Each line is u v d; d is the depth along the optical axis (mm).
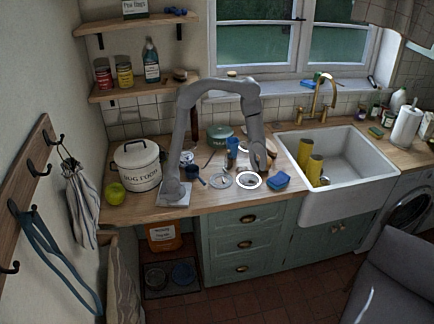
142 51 1282
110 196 1099
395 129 1491
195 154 1444
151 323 1571
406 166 1357
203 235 1319
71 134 915
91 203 798
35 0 628
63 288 646
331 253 1773
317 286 1758
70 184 727
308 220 1365
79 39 1079
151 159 1147
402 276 1206
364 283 1297
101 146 1350
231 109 1590
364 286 1280
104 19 1141
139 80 1308
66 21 905
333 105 1418
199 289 1763
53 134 711
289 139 1650
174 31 1256
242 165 1371
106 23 1040
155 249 1957
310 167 1425
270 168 1352
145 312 1628
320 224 1499
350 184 1267
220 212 1239
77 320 678
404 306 1116
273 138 1561
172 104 1491
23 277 471
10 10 496
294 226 1446
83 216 749
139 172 1145
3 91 484
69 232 773
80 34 981
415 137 1596
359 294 1256
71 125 924
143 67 1334
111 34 1193
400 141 1477
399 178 1430
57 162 761
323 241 1634
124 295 958
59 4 824
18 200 484
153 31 1233
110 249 979
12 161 507
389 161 1409
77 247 815
